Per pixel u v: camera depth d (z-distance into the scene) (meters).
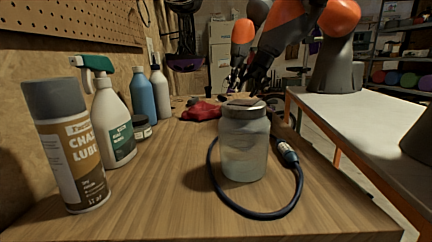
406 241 1.108
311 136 2.566
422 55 2.314
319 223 0.253
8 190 0.291
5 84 0.294
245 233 0.246
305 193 0.309
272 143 0.488
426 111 0.392
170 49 1.506
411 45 2.694
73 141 0.264
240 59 1.057
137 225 0.268
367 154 0.413
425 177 0.329
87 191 0.290
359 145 0.454
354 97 0.901
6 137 0.292
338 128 0.559
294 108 3.885
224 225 0.260
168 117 0.750
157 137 0.570
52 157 0.263
